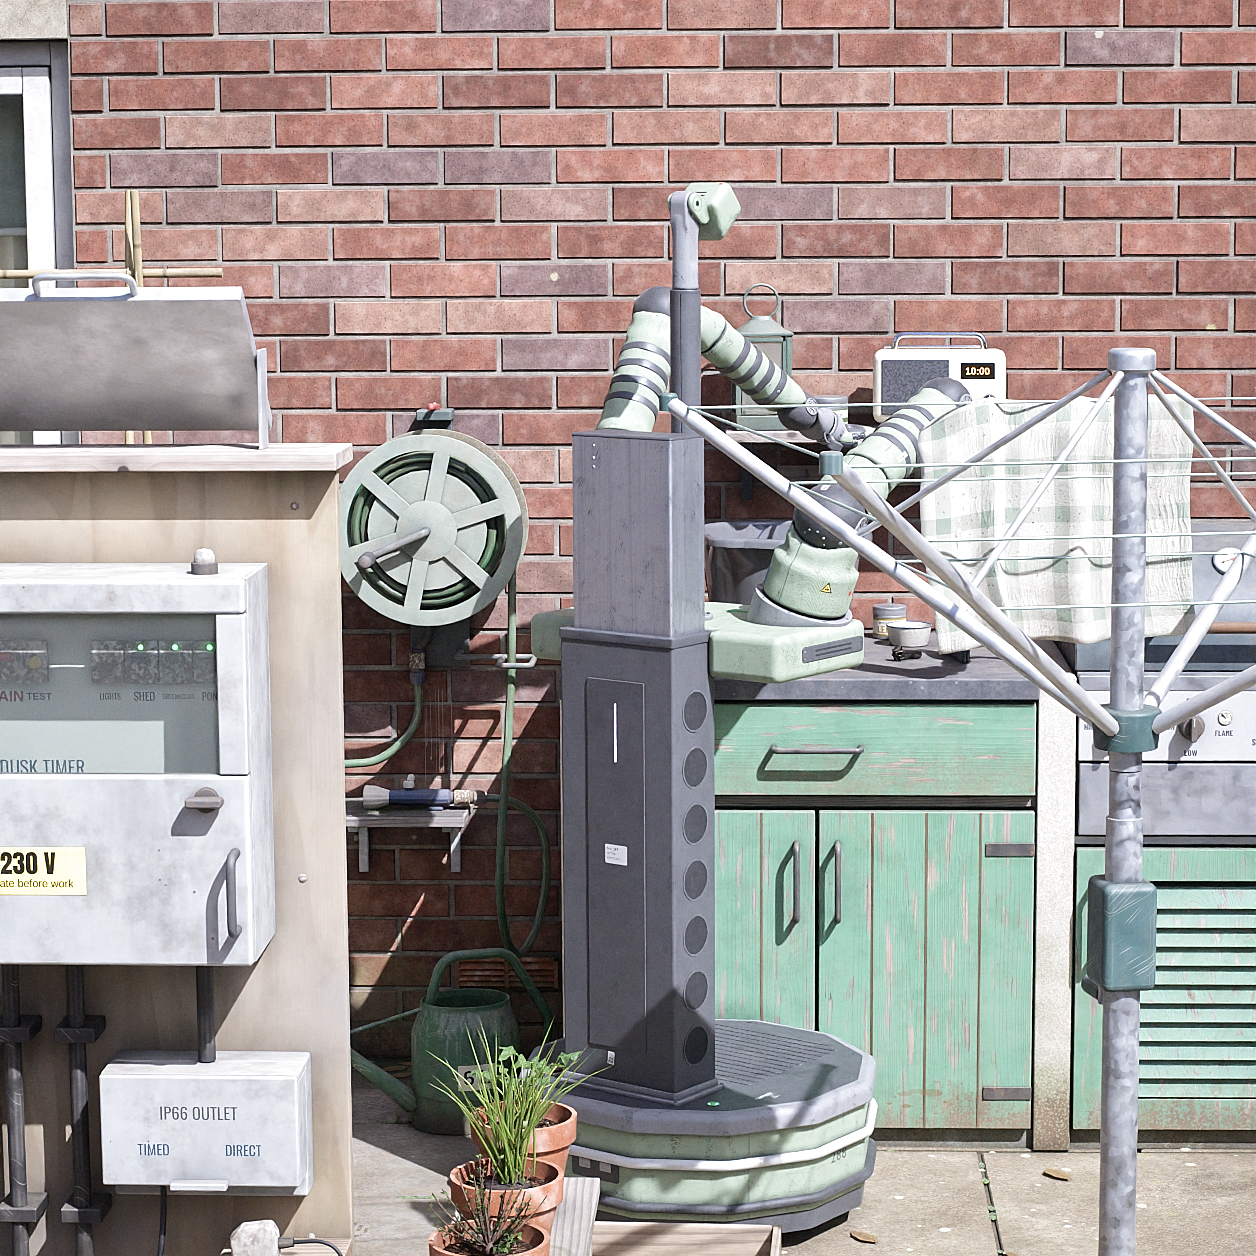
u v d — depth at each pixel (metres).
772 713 5.710
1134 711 3.865
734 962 5.778
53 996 3.350
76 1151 3.317
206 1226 3.378
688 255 5.233
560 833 6.385
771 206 6.185
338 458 3.236
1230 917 5.728
